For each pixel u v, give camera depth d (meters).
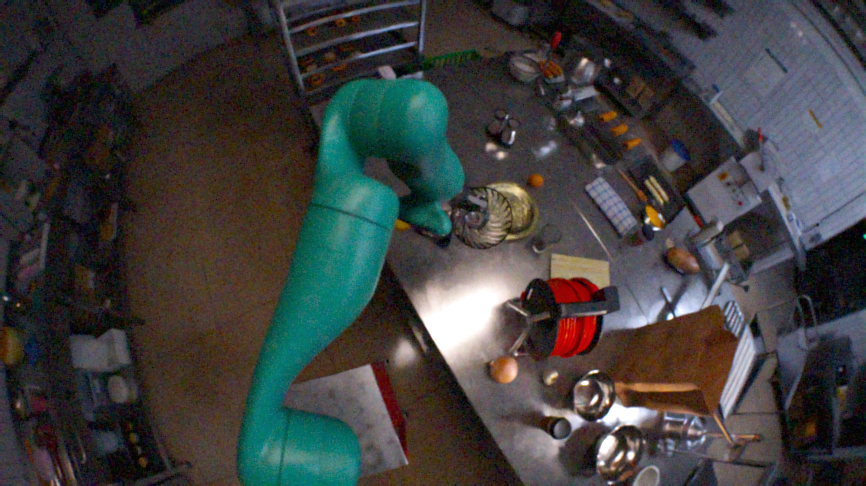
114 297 1.246
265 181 1.919
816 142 0.800
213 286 1.595
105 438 0.788
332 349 1.525
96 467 0.466
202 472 1.100
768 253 1.668
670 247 0.906
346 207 0.189
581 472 0.625
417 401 1.446
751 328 1.425
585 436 0.674
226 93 2.317
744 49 1.145
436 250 0.884
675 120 2.327
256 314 1.559
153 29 1.893
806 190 1.053
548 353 0.572
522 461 0.647
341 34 1.014
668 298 0.852
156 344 1.385
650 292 0.871
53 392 0.449
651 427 0.672
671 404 0.509
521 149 1.071
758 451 1.093
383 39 1.377
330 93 1.647
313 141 1.873
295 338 0.179
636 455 0.585
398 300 1.464
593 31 2.658
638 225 0.981
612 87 2.416
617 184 1.053
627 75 2.614
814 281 1.490
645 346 0.692
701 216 1.990
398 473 1.269
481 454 1.334
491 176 1.006
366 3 1.165
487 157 1.039
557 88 1.274
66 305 0.971
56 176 0.852
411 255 0.873
